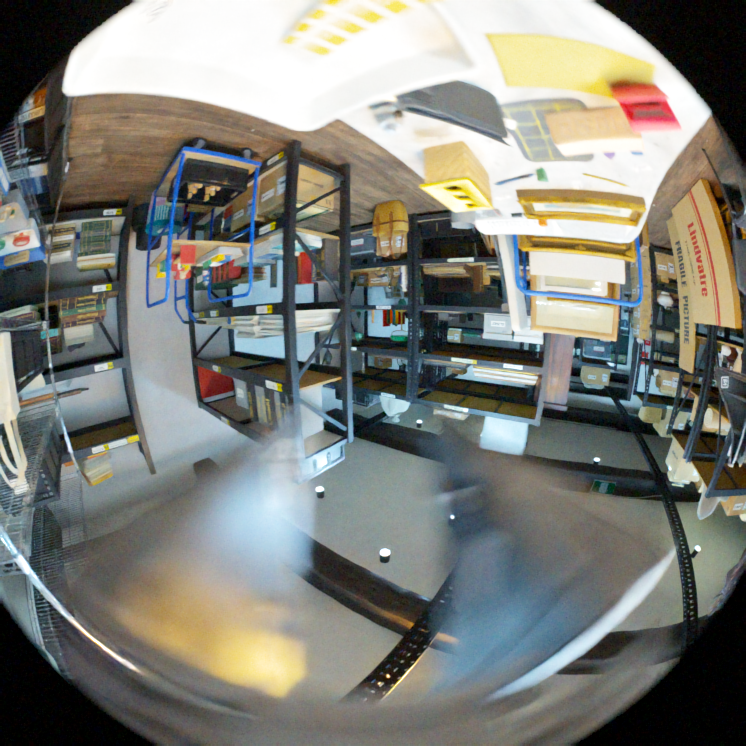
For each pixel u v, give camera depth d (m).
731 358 0.667
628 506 1.823
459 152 0.437
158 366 2.414
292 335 1.586
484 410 2.859
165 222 1.586
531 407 2.964
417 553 2.000
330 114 0.264
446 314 3.611
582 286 1.290
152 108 0.595
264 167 1.516
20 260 0.459
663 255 1.774
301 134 1.261
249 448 0.057
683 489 1.369
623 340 7.099
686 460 0.999
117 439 1.622
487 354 3.271
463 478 0.058
